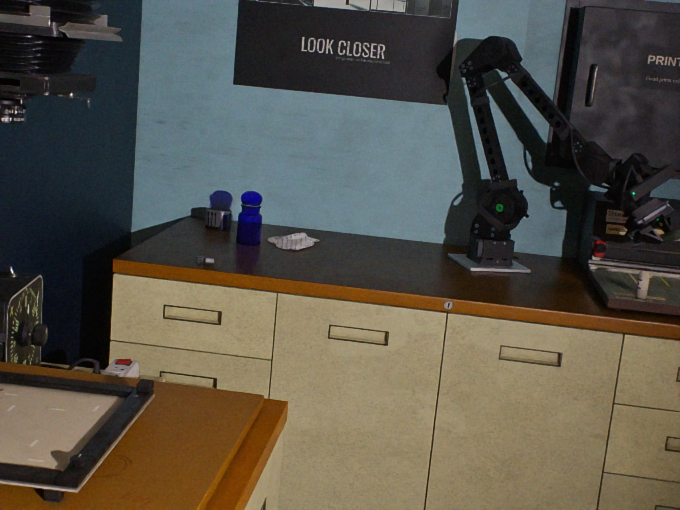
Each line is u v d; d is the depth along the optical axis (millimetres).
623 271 2425
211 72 2751
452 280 2296
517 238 2739
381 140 2731
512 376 2137
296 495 2252
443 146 2714
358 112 2723
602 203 2467
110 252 2705
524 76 2383
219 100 2763
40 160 2169
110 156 2617
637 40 2475
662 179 2147
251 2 2698
